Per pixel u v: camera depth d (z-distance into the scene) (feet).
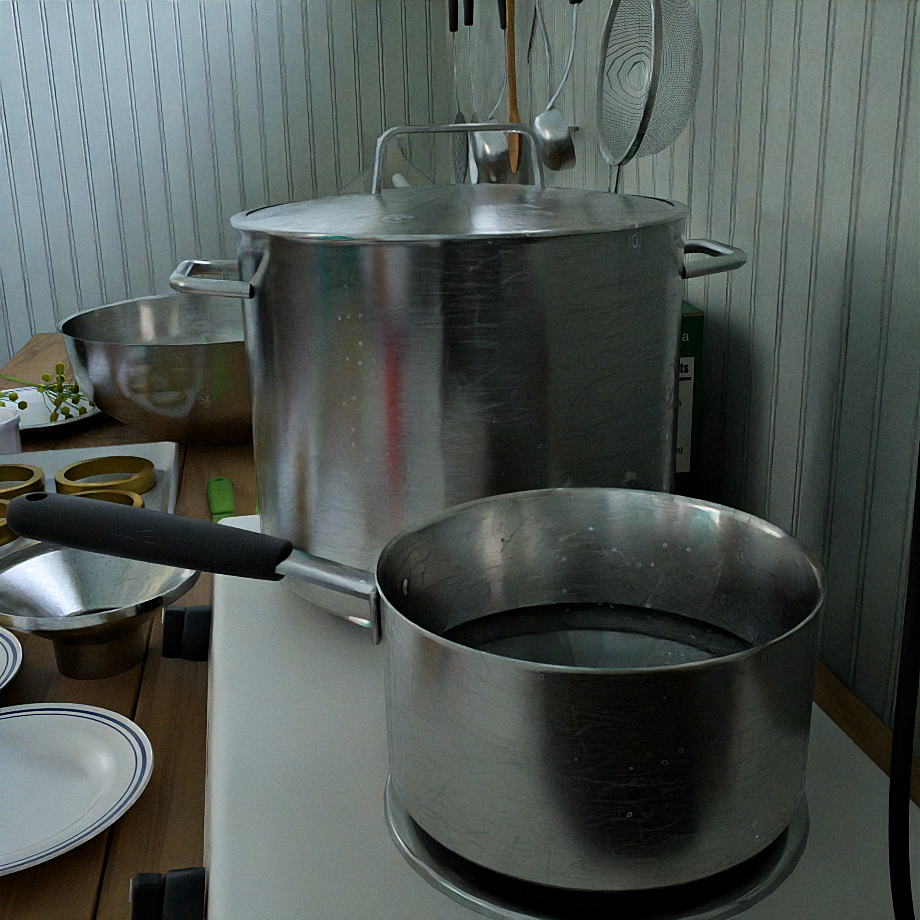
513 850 1.172
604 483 1.759
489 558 1.568
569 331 1.648
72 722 1.942
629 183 3.218
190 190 6.026
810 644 1.203
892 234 1.886
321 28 5.900
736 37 2.432
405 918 1.205
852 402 2.063
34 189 5.879
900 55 1.820
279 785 1.449
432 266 1.585
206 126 5.943
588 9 3.474
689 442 2.600
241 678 1.724
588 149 3.592
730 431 2.635
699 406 2.576
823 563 2.224
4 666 2.152
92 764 1.862
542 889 1.197
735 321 2.557
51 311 6.083
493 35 4.858
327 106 6.025
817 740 1.520
